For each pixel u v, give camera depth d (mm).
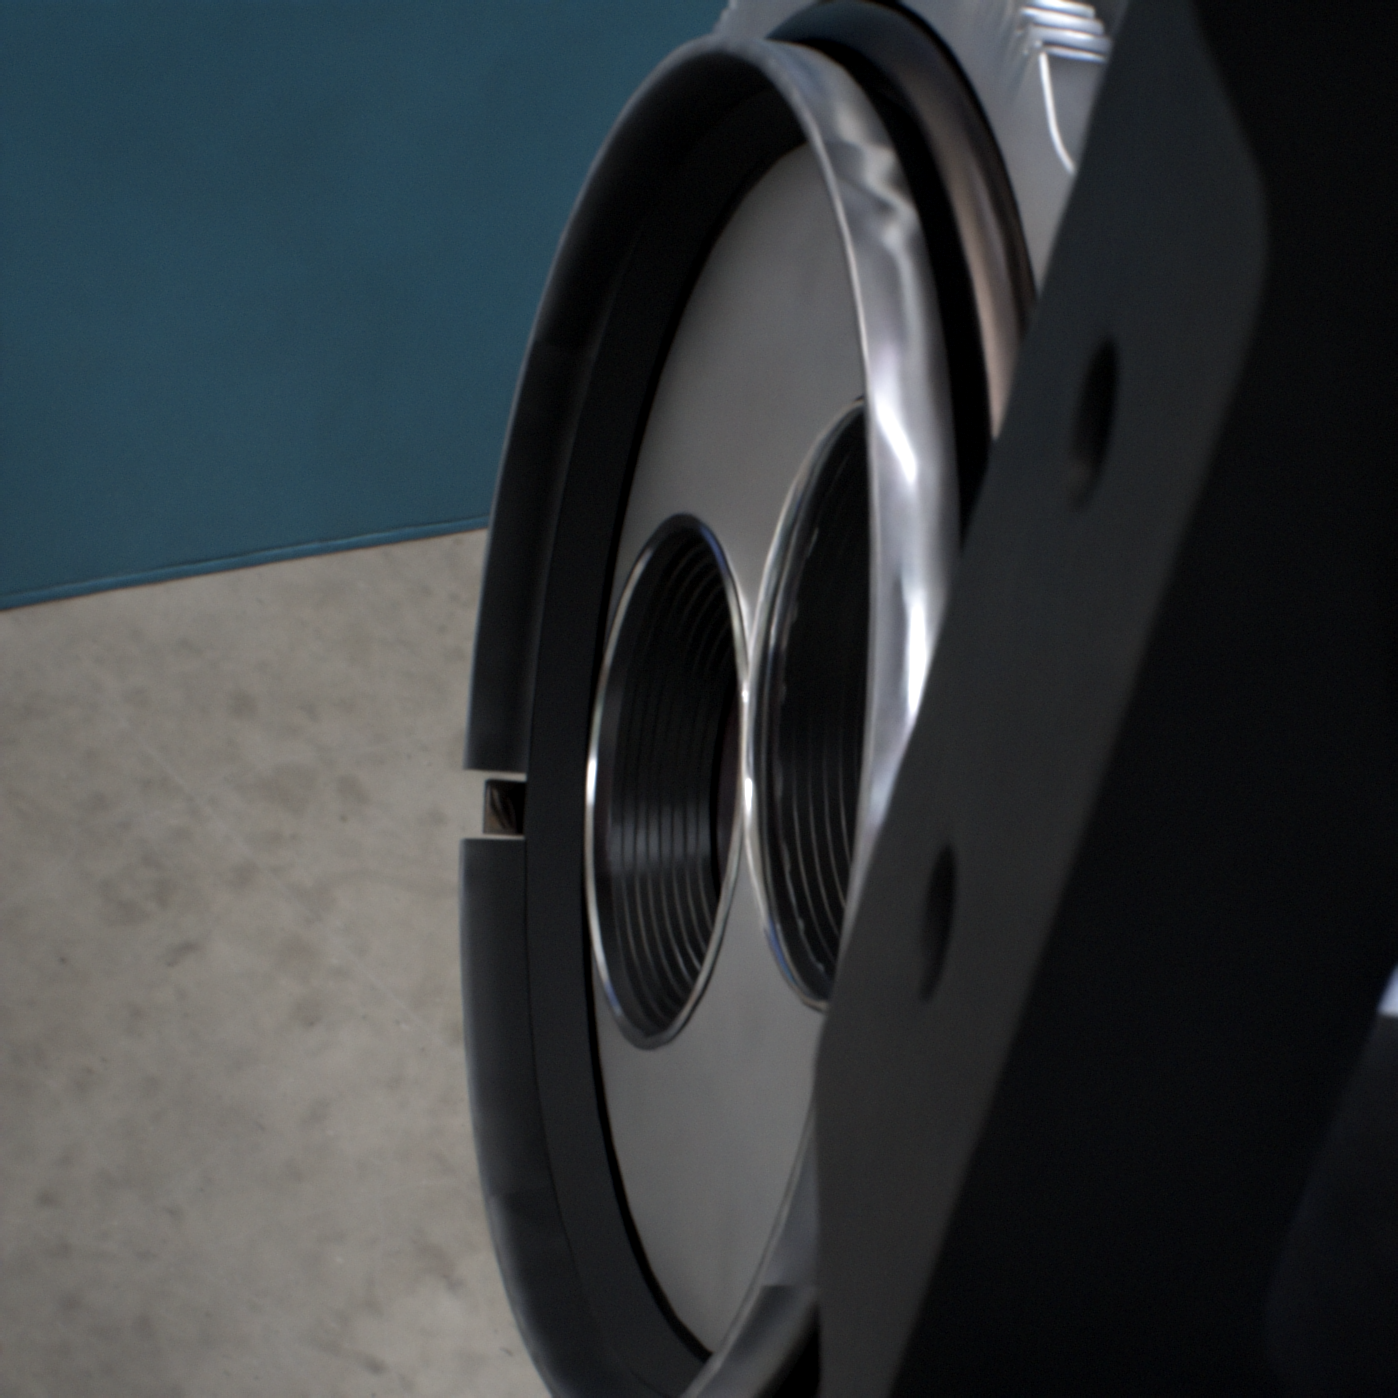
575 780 147
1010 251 101
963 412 101
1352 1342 51
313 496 447
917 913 51
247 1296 373
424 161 408
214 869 414
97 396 411
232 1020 399
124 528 433
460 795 436
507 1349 380
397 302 426
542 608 146
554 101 412
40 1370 358
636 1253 140
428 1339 377
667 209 132
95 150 379
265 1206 383
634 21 407
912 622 98
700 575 139
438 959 416
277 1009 403
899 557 98
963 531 100
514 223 426
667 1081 133
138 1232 375
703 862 144
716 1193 127
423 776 436
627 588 142
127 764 422
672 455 137
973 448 101
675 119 126
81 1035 391
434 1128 398
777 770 122
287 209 403
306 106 391
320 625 449
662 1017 139
